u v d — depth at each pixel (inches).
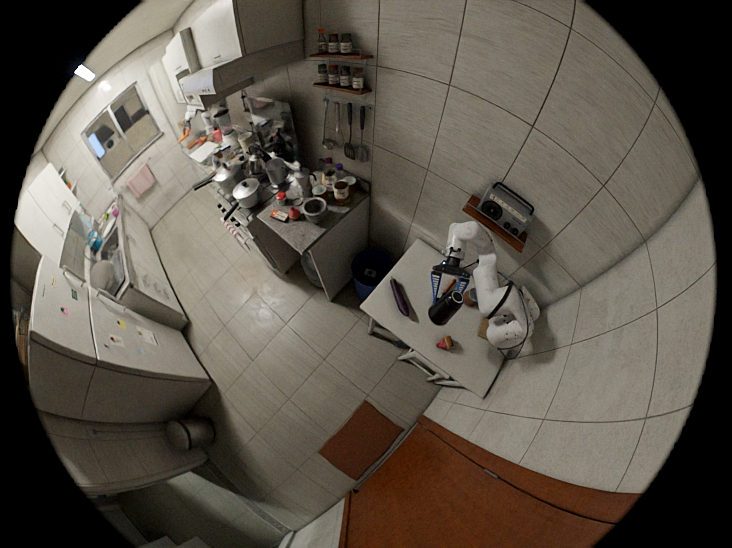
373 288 60.33
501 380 34.63
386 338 68.99
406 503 25.24
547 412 17.76
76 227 29.84
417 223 46.64
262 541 31.46
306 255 64.28
